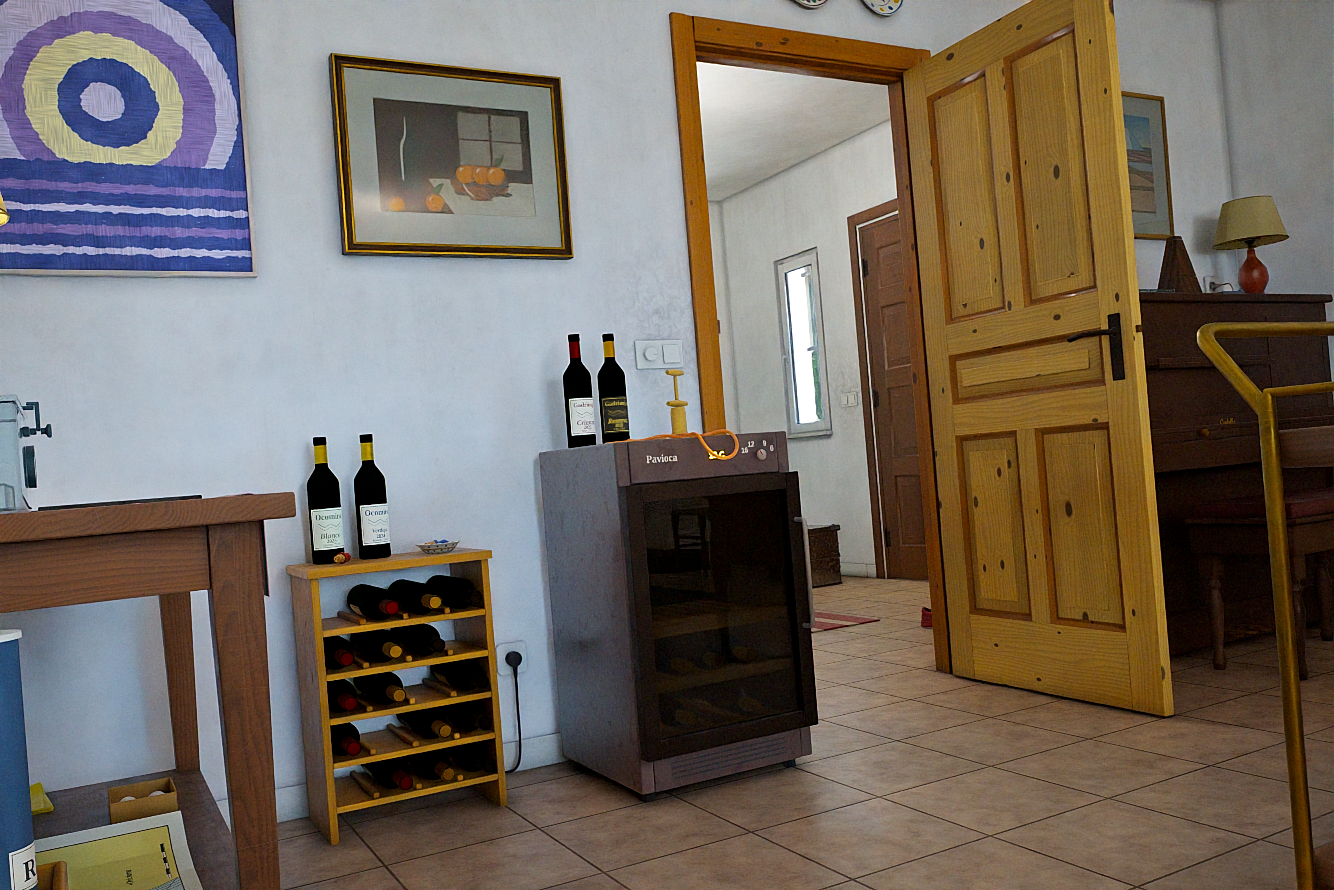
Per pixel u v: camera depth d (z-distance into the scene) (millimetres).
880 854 2097
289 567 2599
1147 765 2514
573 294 3056
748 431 7816
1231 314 3831
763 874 2044
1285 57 4254
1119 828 2129
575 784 2740
